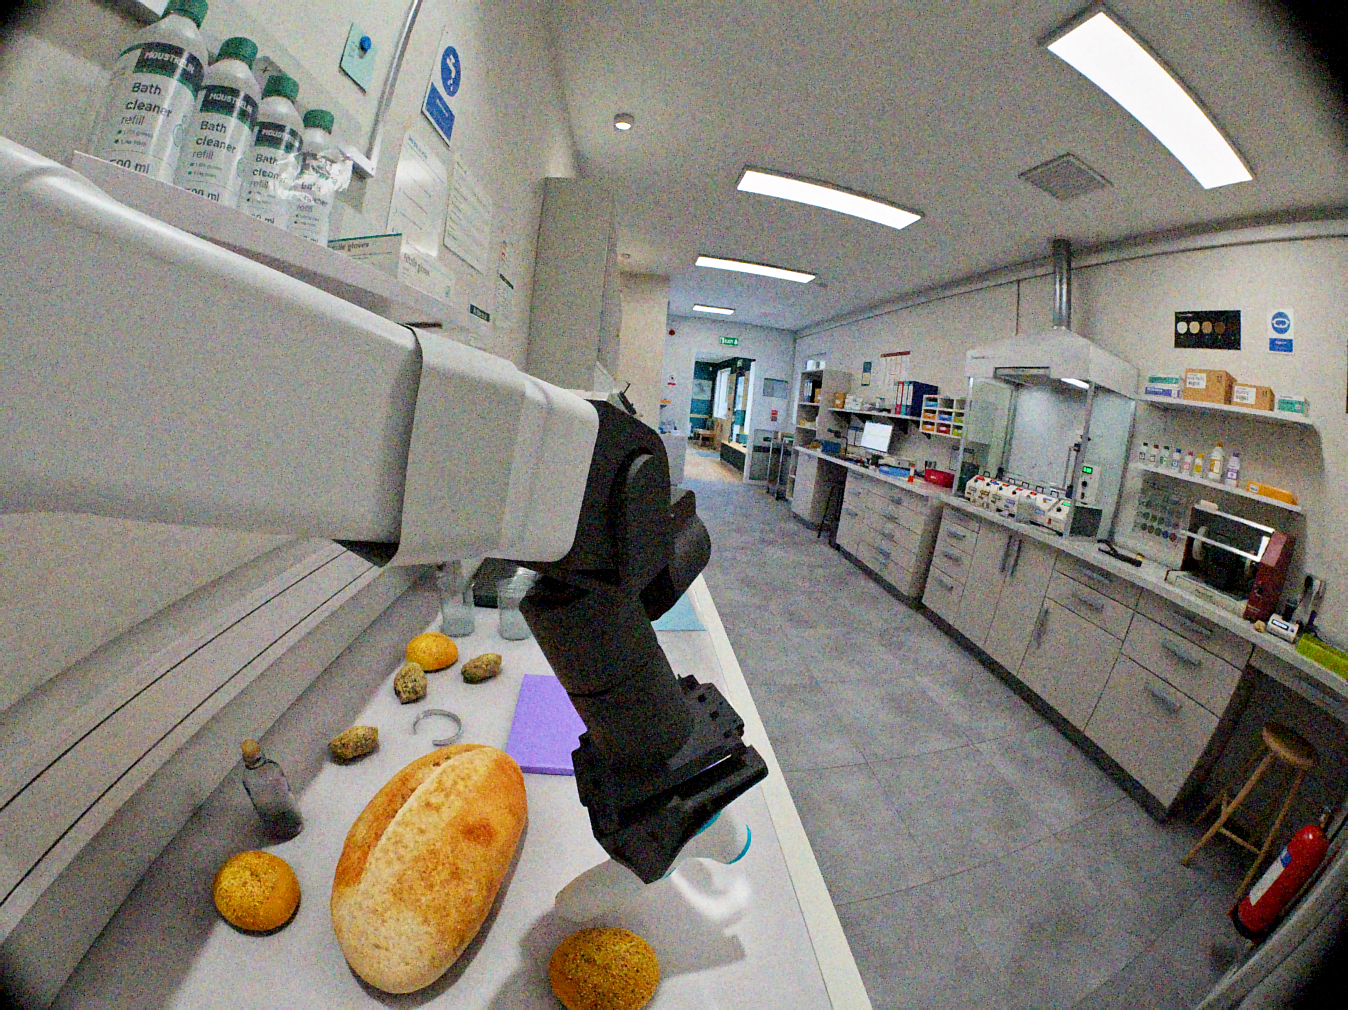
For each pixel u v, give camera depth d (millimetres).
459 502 110
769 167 2100
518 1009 184
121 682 164
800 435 6262
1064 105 862
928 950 760
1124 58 483
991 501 2413
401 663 565
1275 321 682
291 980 148
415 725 454
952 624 2592
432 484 102
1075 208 1476
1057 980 519
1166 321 1339
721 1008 197
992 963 657
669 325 7142
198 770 258
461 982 195
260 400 65
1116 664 1323
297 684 445
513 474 126
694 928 264
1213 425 1130
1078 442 1944
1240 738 768
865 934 855
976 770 1452
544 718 493
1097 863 840
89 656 165
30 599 120
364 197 488
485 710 504
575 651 201
